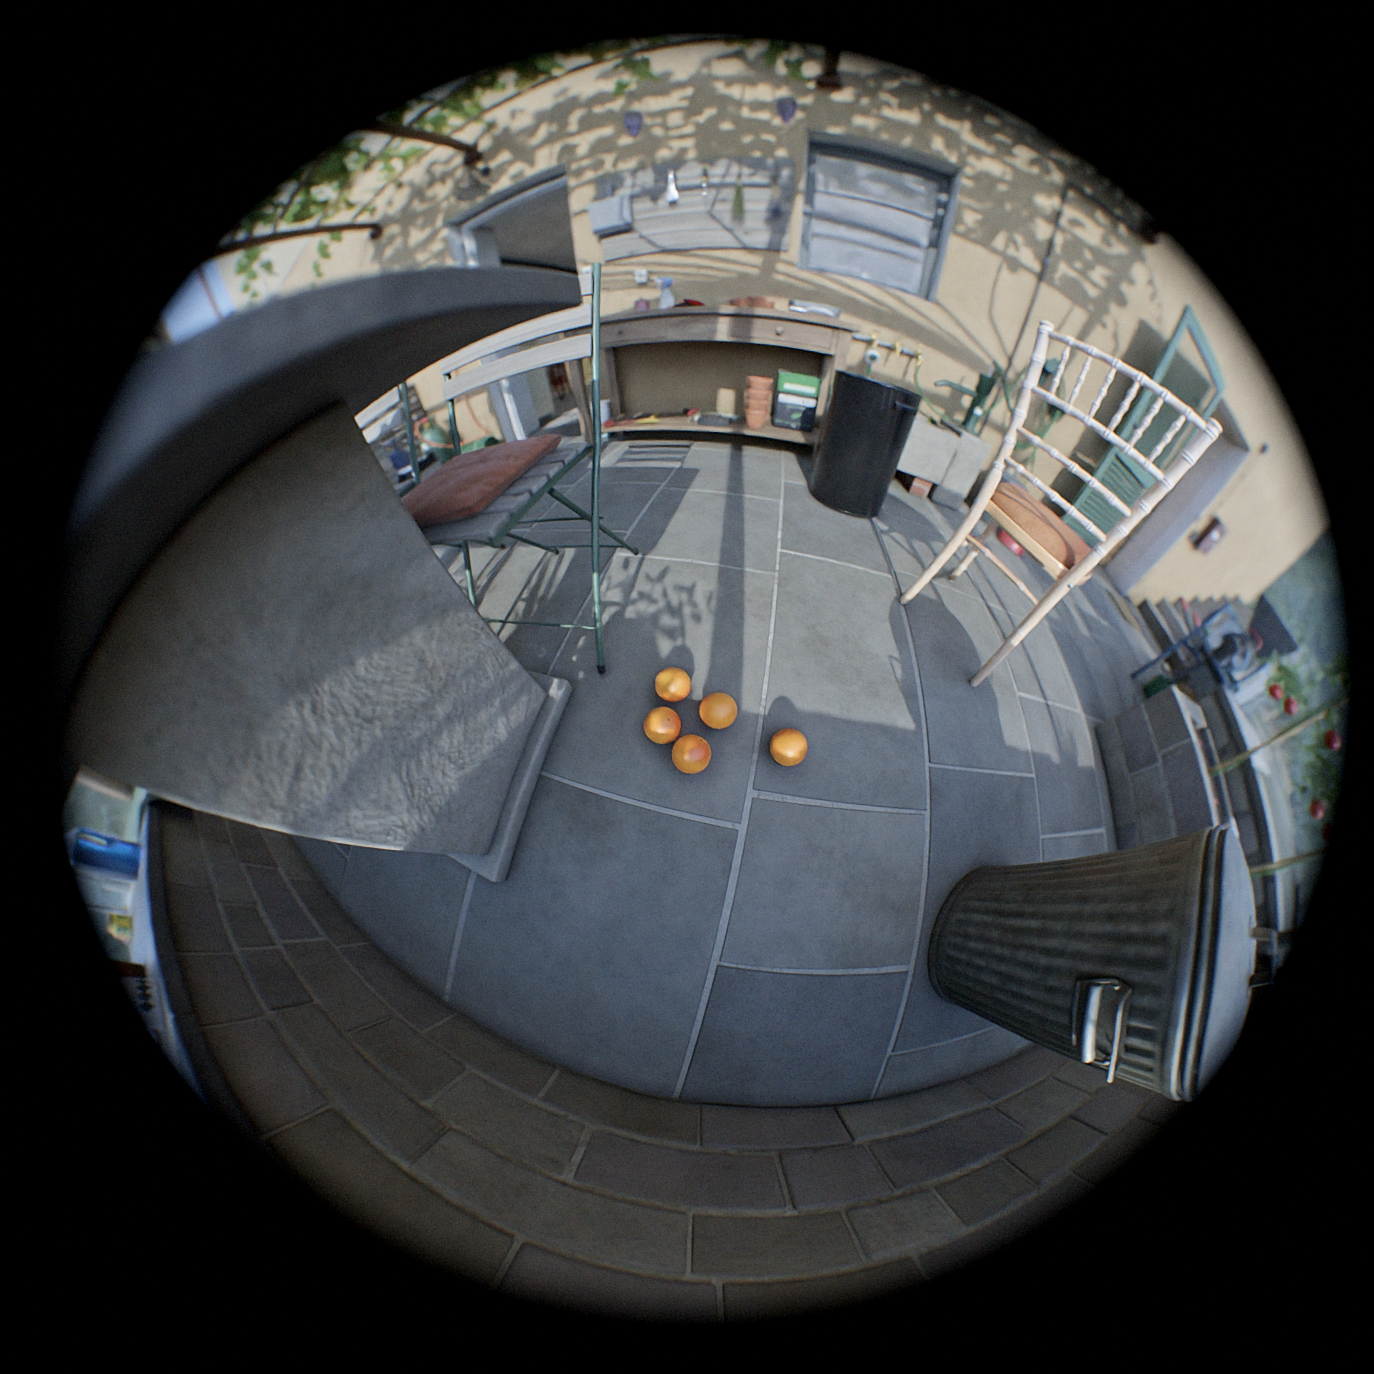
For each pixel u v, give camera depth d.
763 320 0.760
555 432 2.036
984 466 1.275
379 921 0.385
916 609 0.884
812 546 1.031
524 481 0.387
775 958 0.437
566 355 0.341
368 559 0.204
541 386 2.020
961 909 0.394
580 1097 0.212
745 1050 0.326
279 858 0.302
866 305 0.745
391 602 0.250
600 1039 0.334
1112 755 0.505
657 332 0.873
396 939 0.373
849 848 0.544
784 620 0.845
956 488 1.238
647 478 1.329
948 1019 0.291
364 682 0.229
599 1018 0.362
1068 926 0.154
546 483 0.405
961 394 0.962
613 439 1.741
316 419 0.082
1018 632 0.542
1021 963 0.189
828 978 0.403
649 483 1.295
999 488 0.474
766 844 0.559
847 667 0.766
